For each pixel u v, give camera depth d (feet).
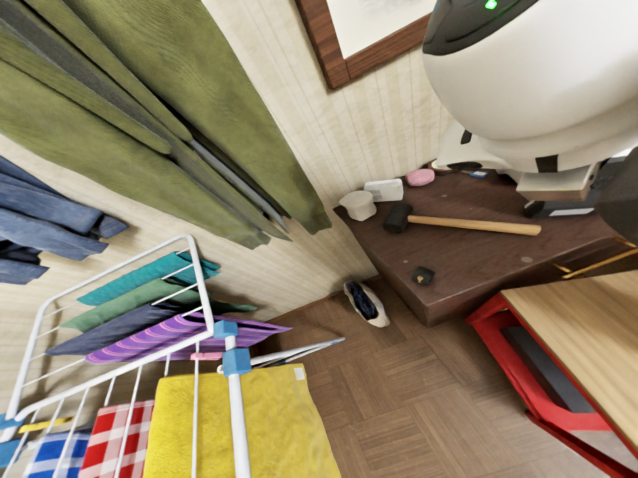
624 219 0.262
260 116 0.796
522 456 2.125
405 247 1.444
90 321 1.627
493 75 0.278
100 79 0.614
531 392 2.082
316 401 3.077
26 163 1.070
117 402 1.916
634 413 0.976
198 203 1.047
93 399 1.806
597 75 0.267
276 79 1.094
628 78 0.278
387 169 1.831
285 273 2.790
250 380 1.548
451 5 0.291
